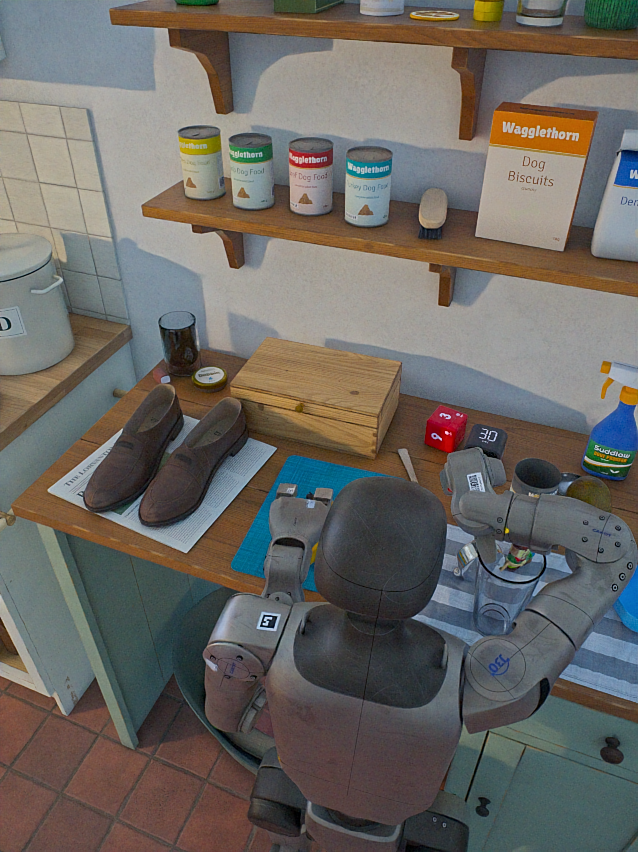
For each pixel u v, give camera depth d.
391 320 1.341
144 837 1.549
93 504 1.111
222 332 1.525
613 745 0.936
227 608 0.736
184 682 1.625
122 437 1.177
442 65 1.036
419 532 0.552
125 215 1.432
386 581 0.531
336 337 1.416
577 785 1.063
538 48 0.816
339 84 1.110
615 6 0.811
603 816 1.089
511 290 1.211
